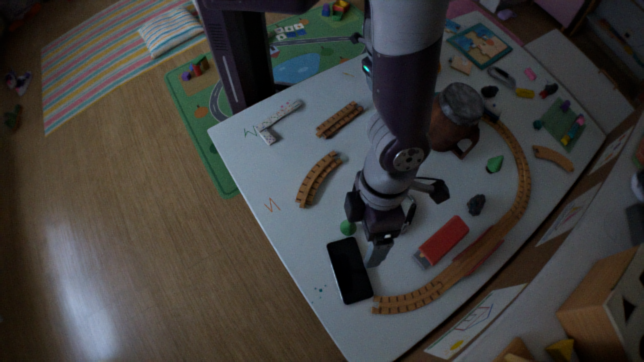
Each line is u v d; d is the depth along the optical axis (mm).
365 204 433
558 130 861
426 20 220
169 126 1555
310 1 551
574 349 395
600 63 1918
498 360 393
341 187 776
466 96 687
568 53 1235
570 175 795
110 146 1505
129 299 1172
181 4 2045
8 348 994
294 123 857
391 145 332
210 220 1338
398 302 643
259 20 895
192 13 1982
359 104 888
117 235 1295
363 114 872
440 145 787
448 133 716
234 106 1045
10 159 1476
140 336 1106
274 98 896
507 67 984
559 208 754
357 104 888
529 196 756
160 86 1681
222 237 1306
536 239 693
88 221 1319
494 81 948
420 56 246
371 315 645
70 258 1233
